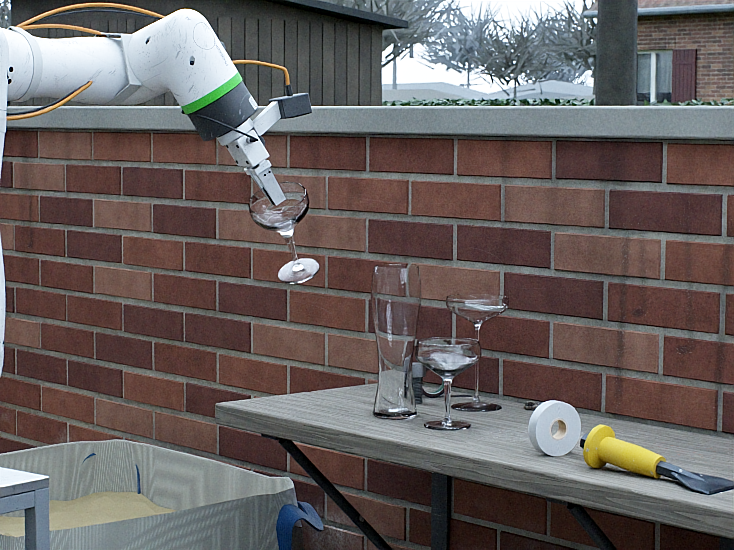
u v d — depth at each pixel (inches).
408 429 106.88
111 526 118.67
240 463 141.55
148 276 149.57
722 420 105.21
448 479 123.11
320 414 112.08
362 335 129.52
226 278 141.60
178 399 147.24
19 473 102.37
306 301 133.94
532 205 115.84
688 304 106.70
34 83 104.21
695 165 105.64
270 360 137.89
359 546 130.82
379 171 127.08
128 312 152.12
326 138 131.11
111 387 154.79
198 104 107.35
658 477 92.63
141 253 150.16
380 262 127.34
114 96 109.19
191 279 144.93
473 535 121.74
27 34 104.71
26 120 162.00
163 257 147.75
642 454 92.73
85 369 157.83
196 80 106.79
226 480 138.56
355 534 131.14
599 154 111.25
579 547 114.59
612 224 110.80
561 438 98.79
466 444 102.09
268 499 127.44
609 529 112.36
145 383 150.78
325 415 111.72
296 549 129.92
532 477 95.00
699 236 105.93
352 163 129.05
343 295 130.89
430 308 123.75
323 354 132.83
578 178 112.70
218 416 116.06
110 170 153.04
